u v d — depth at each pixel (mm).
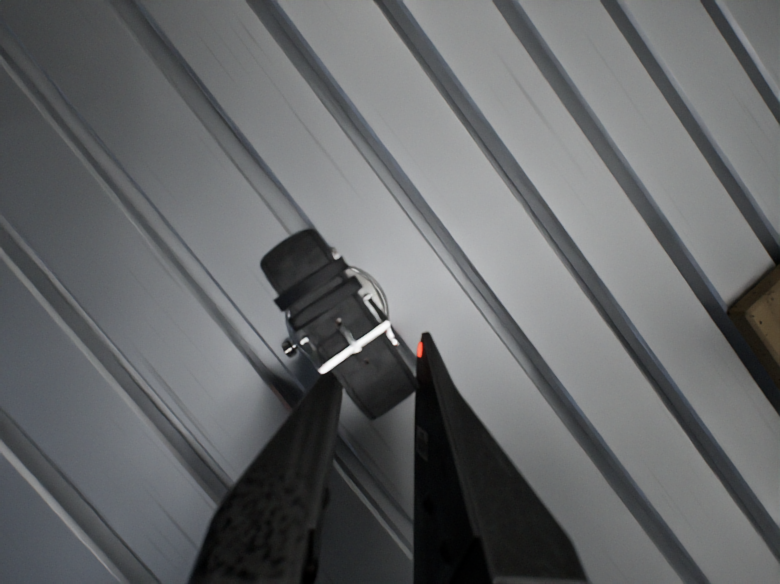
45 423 143
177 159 150
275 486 80
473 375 166
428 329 163
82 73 145
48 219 144
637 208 187
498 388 167
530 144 169
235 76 153
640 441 176
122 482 147
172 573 149
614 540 174
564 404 184
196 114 152
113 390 146
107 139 146
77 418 145
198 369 151
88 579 145
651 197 178
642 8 177
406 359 174
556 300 171
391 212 161
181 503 150
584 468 172
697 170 181
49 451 143
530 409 169
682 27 180
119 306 147
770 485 186
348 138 159
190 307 150
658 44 178
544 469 170
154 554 148
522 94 169
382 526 160
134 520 147
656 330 178
